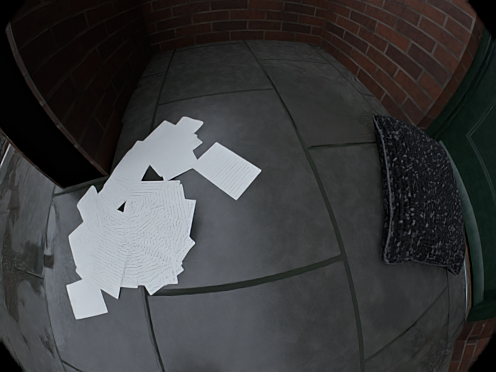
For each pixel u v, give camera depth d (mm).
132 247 337
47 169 301
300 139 490
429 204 253
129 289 294
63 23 113
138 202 388
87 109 312
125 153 460
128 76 560
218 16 721
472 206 298
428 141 347
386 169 383
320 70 726
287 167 444
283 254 347
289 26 827
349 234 365
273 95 587
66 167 331
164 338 252
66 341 172
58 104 201
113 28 355
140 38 612
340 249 350
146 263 325
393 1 253
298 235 366
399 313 258
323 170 444
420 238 240
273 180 426
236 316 287
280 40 924
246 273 329
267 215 386
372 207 396
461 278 248
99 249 325
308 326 274
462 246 199
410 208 274
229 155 456
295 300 302
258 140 483
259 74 661
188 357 236
